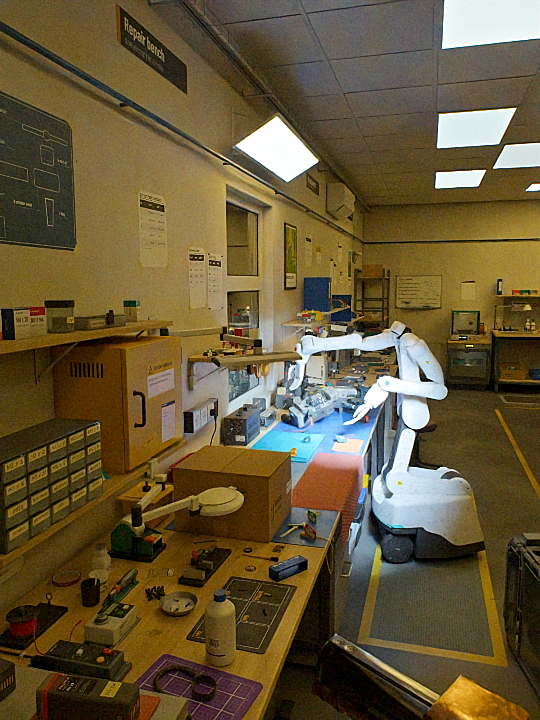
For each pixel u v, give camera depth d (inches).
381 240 375.38
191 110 107.61
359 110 167.01
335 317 256.56
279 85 145.46
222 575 70.21
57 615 60.82
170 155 99.60
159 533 76.67
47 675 44.20
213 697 49.15
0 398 61.63
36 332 58.70
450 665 99.09
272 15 107.45
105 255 80.66
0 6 60.00
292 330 192.07
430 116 173.58
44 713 38.69
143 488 73.92
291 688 93.68
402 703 70.00
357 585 125.44
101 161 79.02
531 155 225.73
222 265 125.95
